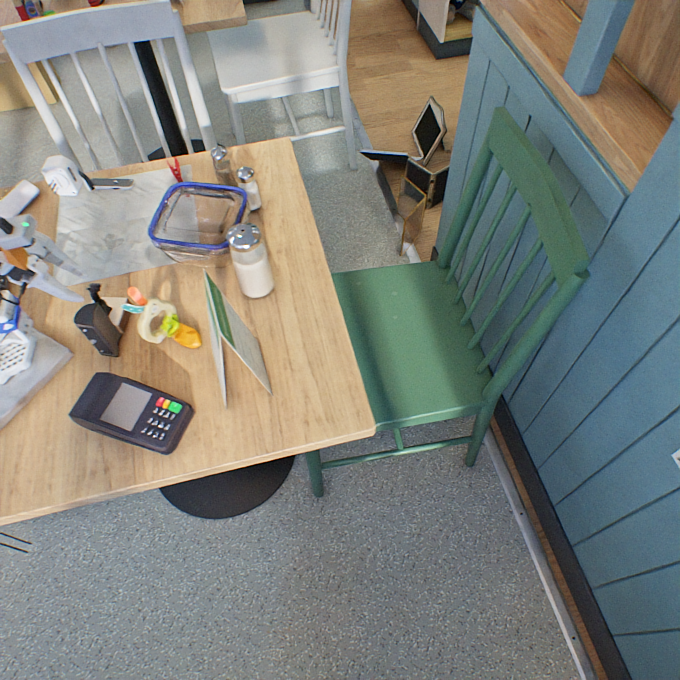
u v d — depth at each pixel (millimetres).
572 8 1008
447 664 1216
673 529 859
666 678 973
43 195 1039
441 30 2421
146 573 1342
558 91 914
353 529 1385
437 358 1138
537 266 1113
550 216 814
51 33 1162
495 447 1493
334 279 1265
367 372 1124
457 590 1299
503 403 1451
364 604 1289
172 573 1340
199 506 1420
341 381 795
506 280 1277
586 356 1002
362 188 2091
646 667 1033
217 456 736
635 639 1051
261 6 2906
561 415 1152
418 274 1265
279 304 876
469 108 1272
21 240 588
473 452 1359
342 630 1260
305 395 784
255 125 2331
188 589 1319
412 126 2294
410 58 2583
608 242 863
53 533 1403
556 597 1283
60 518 1423
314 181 2121
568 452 1157
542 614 1266
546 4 1031
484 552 1345
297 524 1396
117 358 828
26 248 650
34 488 719
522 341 908
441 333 1172
